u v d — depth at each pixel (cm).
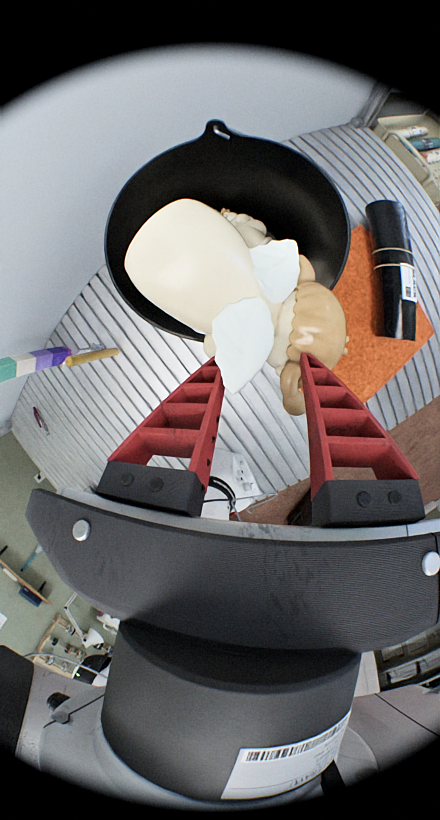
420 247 26.6
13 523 112.3
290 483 58.9
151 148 16.3
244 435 55.1
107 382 55.1
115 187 21.6
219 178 21.9
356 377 44.1
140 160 18.1
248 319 9.1
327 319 9.4
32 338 45.1
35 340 47.0
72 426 63.8
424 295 31.8
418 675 53.1
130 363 52.2
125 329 48.5
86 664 21.0
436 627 79.9
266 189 22.6
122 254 24.9
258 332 9.2
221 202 28.6
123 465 6.8
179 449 8.2
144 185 19.2
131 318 48.3
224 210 28.6
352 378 44.3
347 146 17.9
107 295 45.3
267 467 57.9
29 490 137.7
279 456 56.0
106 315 47.5
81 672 18.9
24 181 9.7
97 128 8.2
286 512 165.9
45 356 43.6
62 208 19.1
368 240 30.1
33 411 65.3
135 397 55.6
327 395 8.1
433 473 129.4
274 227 32.1
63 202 18.0
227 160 17.6
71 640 92.2
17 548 104.9
